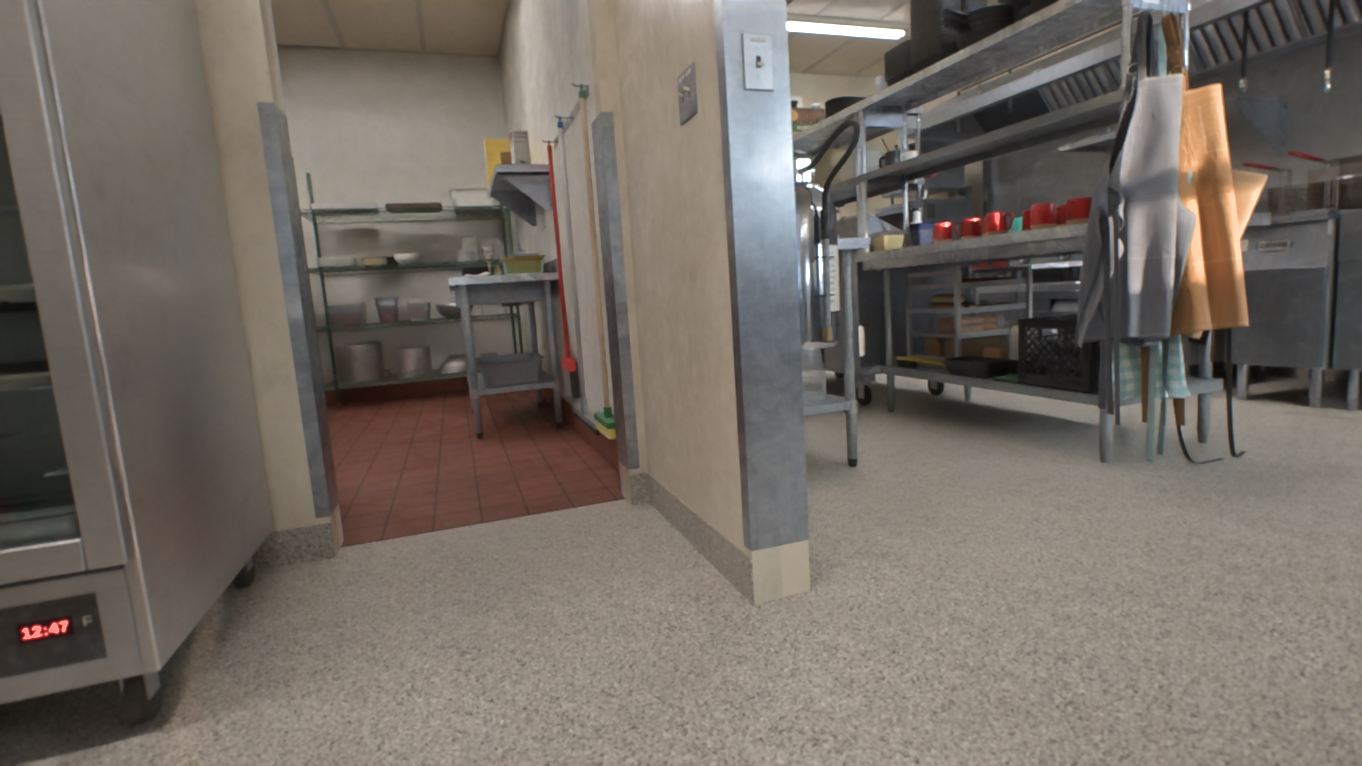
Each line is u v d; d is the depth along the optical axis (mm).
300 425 1919
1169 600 1404
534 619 1508
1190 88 4163
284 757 1090
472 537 2071
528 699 1205
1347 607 1330
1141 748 982
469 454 3240
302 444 1926
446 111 5433
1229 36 3797
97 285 1079
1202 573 1515
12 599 1066
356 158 5246
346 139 5210
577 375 3470
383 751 1089
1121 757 967
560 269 3396
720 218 1469
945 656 1253
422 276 5495
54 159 1004
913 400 3881
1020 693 1129
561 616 1514
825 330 1544
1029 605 1422
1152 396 2203
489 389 3581
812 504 2168
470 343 3523
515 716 1158
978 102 4524
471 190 5047
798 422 1502
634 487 2280
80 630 1101
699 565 1745
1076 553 1665
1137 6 2097
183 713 1233
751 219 1414
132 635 1126
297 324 1890
